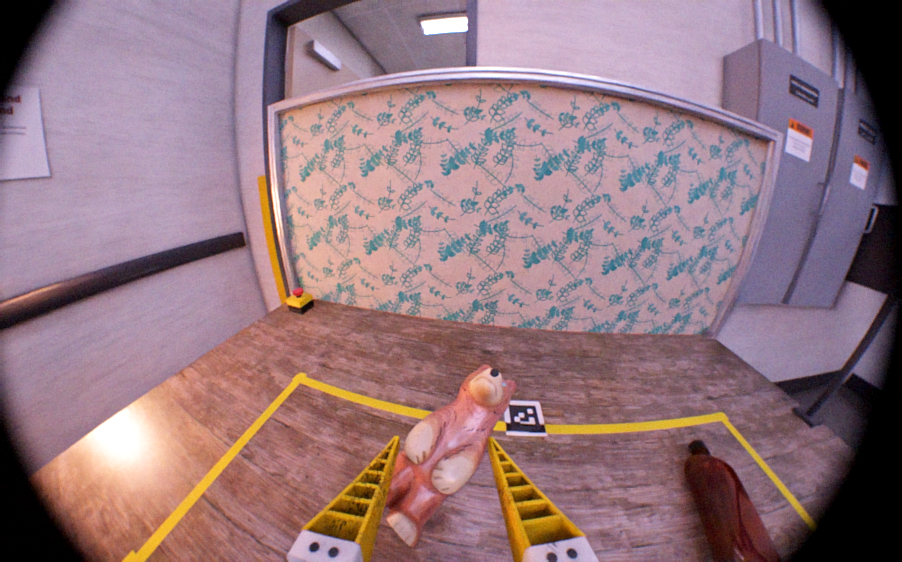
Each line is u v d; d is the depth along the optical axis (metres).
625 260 0.512
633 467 0.225
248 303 1.028
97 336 0.338
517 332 0.627
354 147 0.565
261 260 1.034
